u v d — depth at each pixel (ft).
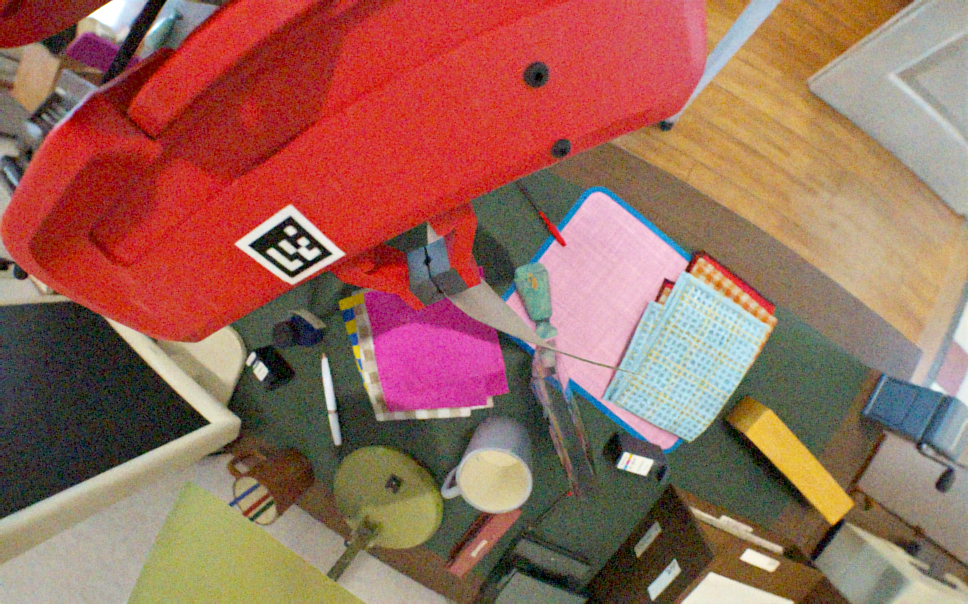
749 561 1.030
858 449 1.143
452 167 0.270
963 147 2.084
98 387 0.989
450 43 0.202
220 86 0.179
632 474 1.323
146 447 0.932
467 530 1.451
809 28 2.974
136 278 0.272
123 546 0.964
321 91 0.208
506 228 1.340
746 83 3.203
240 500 1.247
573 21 0.196
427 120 0.235
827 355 1.155
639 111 0.257
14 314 0.938
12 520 0.473
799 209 3.213
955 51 1.516
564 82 0.230
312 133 0.222
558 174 1.294
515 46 0.204
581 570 1.333
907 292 2.995
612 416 1.312
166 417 1.093
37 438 0.682
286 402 1.561
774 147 3.212
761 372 1.211
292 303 1.515
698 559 0.917
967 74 1.564
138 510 1.131
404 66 0.208
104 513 1.017
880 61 2.128
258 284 0.319
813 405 1.176
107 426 0.892
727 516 1.246
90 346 1.113
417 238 1.398
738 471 1.247
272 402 1.576
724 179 3.346
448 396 1.390
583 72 0.225
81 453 0.753
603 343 1.300
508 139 0.260
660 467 1.153
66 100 2.003
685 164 3.408
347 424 1.512
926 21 1.522
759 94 3.187
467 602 1.492
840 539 1.180
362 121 0.225
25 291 1.630
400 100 0.219
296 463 1.477
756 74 3.169
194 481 1.442
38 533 0.522
